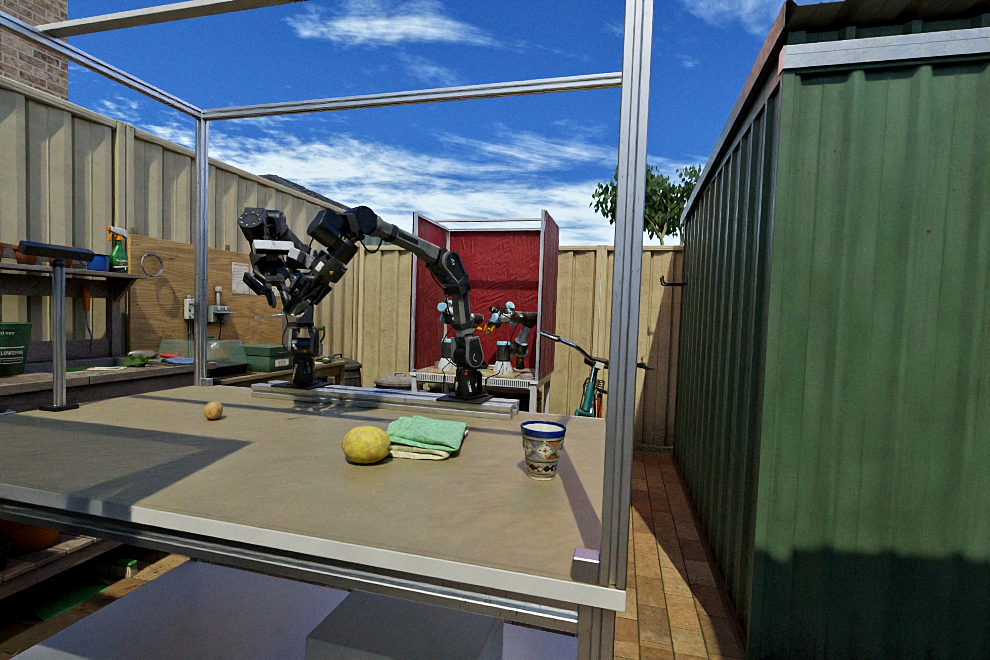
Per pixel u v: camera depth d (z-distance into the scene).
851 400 1.549
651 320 4.275
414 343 3.213
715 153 2.601
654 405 4.289
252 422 1.251
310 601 1.558
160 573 2.110
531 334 3.643
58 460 0.906
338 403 1.518
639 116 0.517
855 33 1.529
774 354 1.581
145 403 1.439
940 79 1.461
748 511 1.836
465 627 1.044
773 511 1.606
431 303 3.535
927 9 1.484
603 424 1.370
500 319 3.187
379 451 0.926
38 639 1.677
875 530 1.545
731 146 2.371
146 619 1.442
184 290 2.916
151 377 2.106
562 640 1.413
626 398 0.531
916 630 1.527
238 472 0.875
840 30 1.549
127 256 2.625
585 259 4.388
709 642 1.782
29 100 2.196
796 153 1.556
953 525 1.483
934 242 1.480
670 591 2.108
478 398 1.450
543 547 0.632
